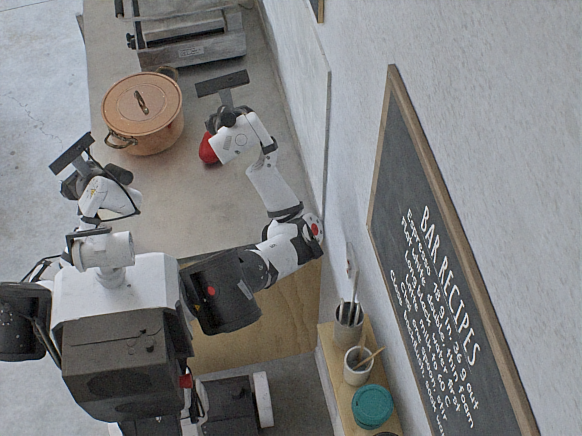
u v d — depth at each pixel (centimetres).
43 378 273.2
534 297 70.7
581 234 58.7
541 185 64.6
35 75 358.1
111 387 132.2
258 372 258.5
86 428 262.7
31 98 349.8
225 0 235.1
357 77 127.6
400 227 113.6
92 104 228.3
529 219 68.6
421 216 101.0
